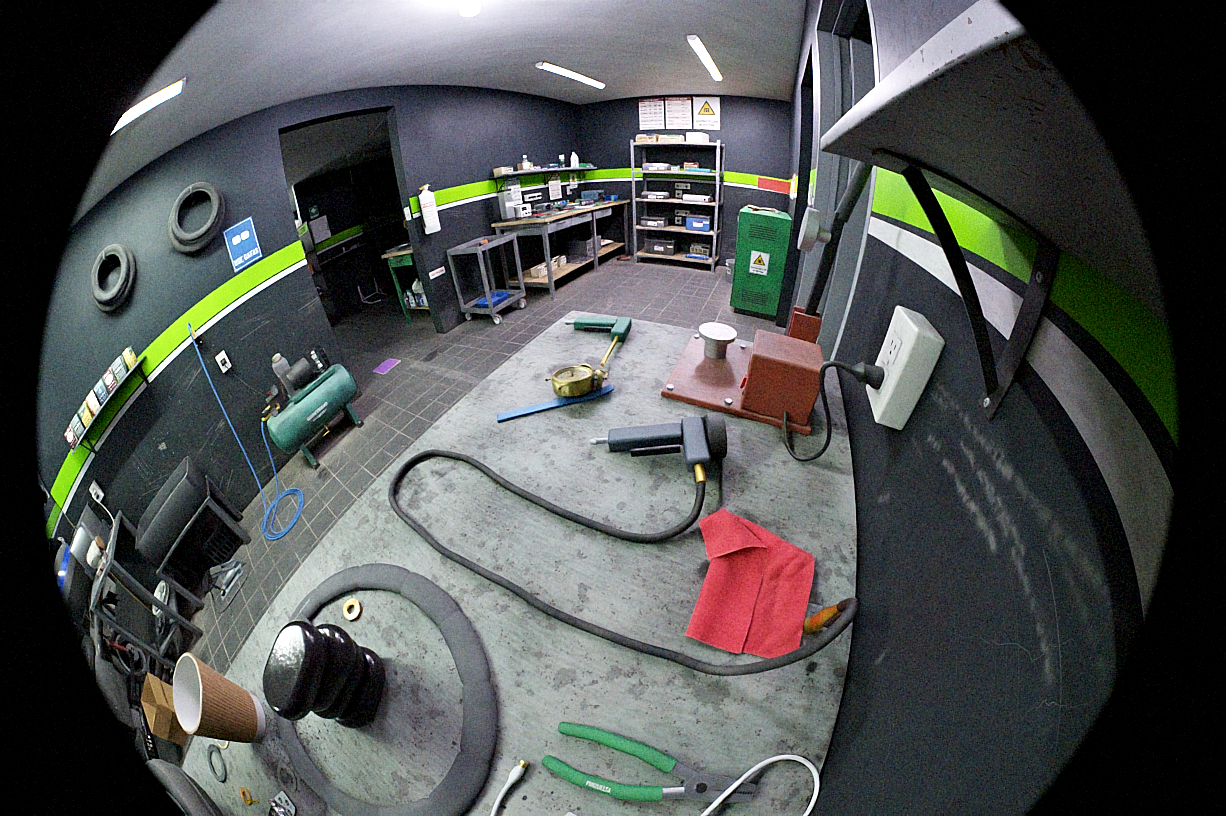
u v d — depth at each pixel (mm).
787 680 215
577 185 3932
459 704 214
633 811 141
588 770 173
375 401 2111
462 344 2648
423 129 1745
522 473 429
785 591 279
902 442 269
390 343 2887
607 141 3521
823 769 139
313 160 2003
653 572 319
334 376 1655
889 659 158
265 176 863
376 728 176
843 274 1168
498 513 382
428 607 281
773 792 134
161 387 626
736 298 2735
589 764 178
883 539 256
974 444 144
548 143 3104
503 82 1949
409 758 160
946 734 55
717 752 176
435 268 2506
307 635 153
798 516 350
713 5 727
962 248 154
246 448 1312
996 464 114
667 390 528
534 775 168
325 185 2905
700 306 2957
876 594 228
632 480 412
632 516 373
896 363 252
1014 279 91
